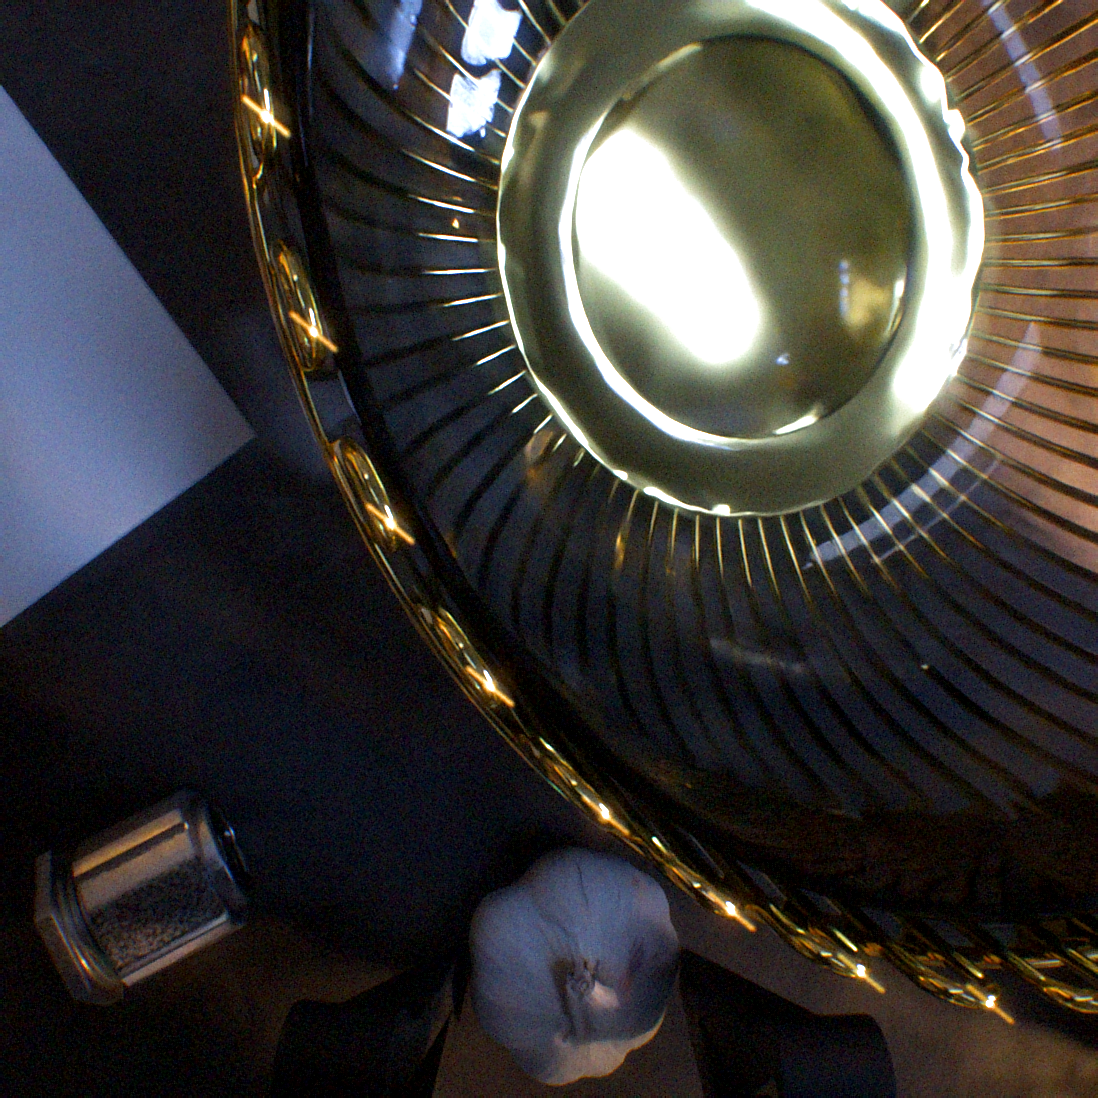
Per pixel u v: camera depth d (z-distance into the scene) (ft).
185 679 0.779
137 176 0.738
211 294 0.758
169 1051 0.802
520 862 0.864
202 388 0.760
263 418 0.776
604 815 0.383
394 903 0.839
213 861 0.708
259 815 0.803
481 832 0.853
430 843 0.842
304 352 0.346
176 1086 0.806
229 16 0.367
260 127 0.333
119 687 0.767
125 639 0.765
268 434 0.778
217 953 0.805
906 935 0.507
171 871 0.692
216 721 0.788
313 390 0.784
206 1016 0.807
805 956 0.420
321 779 0.813
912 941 0.501
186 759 0.785
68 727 0.760
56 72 0.718
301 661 0.801
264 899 0.810
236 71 0.369
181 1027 0.803
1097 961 1.038
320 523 0.795
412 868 0.840
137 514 0.756
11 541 0.735
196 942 0.700
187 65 0.740
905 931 0.511
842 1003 0.962
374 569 0.809
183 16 0.736
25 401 0.729
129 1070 0.795
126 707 0.770
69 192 0.724
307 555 0.794
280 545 0.788
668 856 0.408
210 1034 0.809
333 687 0.809
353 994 0.837
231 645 0.786
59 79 0.719
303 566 0.794
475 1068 0.871
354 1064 0.572
